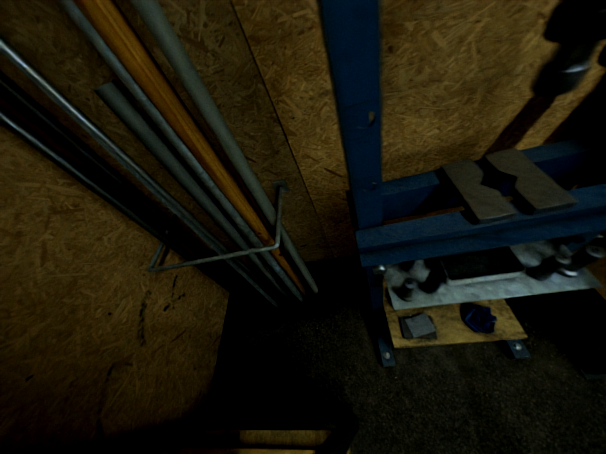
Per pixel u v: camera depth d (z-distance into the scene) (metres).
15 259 0.529
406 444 0.815
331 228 1.021
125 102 0.488
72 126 0.588
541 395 0.791
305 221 0.970
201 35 0.446
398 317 0.888
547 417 0.757
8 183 0.543
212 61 0.482
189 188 0.664
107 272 0.715
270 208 0.686
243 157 0.555
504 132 0.649
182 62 0.395
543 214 0.362
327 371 1.027
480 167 0.456
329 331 1.130
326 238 1.096
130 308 0.761
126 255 0.785
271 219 0.714
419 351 0.971
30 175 0.585
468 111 0.594
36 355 0.529
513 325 0.768
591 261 0.447
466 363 0.902
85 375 0.609
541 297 0.960
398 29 0.450
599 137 0.418
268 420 0.980
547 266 0.474
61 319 0.585
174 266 0.694
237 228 0.850
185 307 0.991
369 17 0.188
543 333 0.889
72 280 0.624
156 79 0.414
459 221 0.398
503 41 0.472
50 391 0.539
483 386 0.847
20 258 0.537
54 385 0.548
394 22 0.441
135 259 0.814
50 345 0.556
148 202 0.686
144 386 0.753
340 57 0.211
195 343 1.003
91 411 0.606
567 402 0.764
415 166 0.741
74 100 0.536
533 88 0.279
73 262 0.635
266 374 1.094
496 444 0.754
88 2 0.334
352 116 0.258
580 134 0.664
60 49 0.456
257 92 0.537
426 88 0.543
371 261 0.497
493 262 0.557
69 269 0.623
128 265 0.785
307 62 0.490
